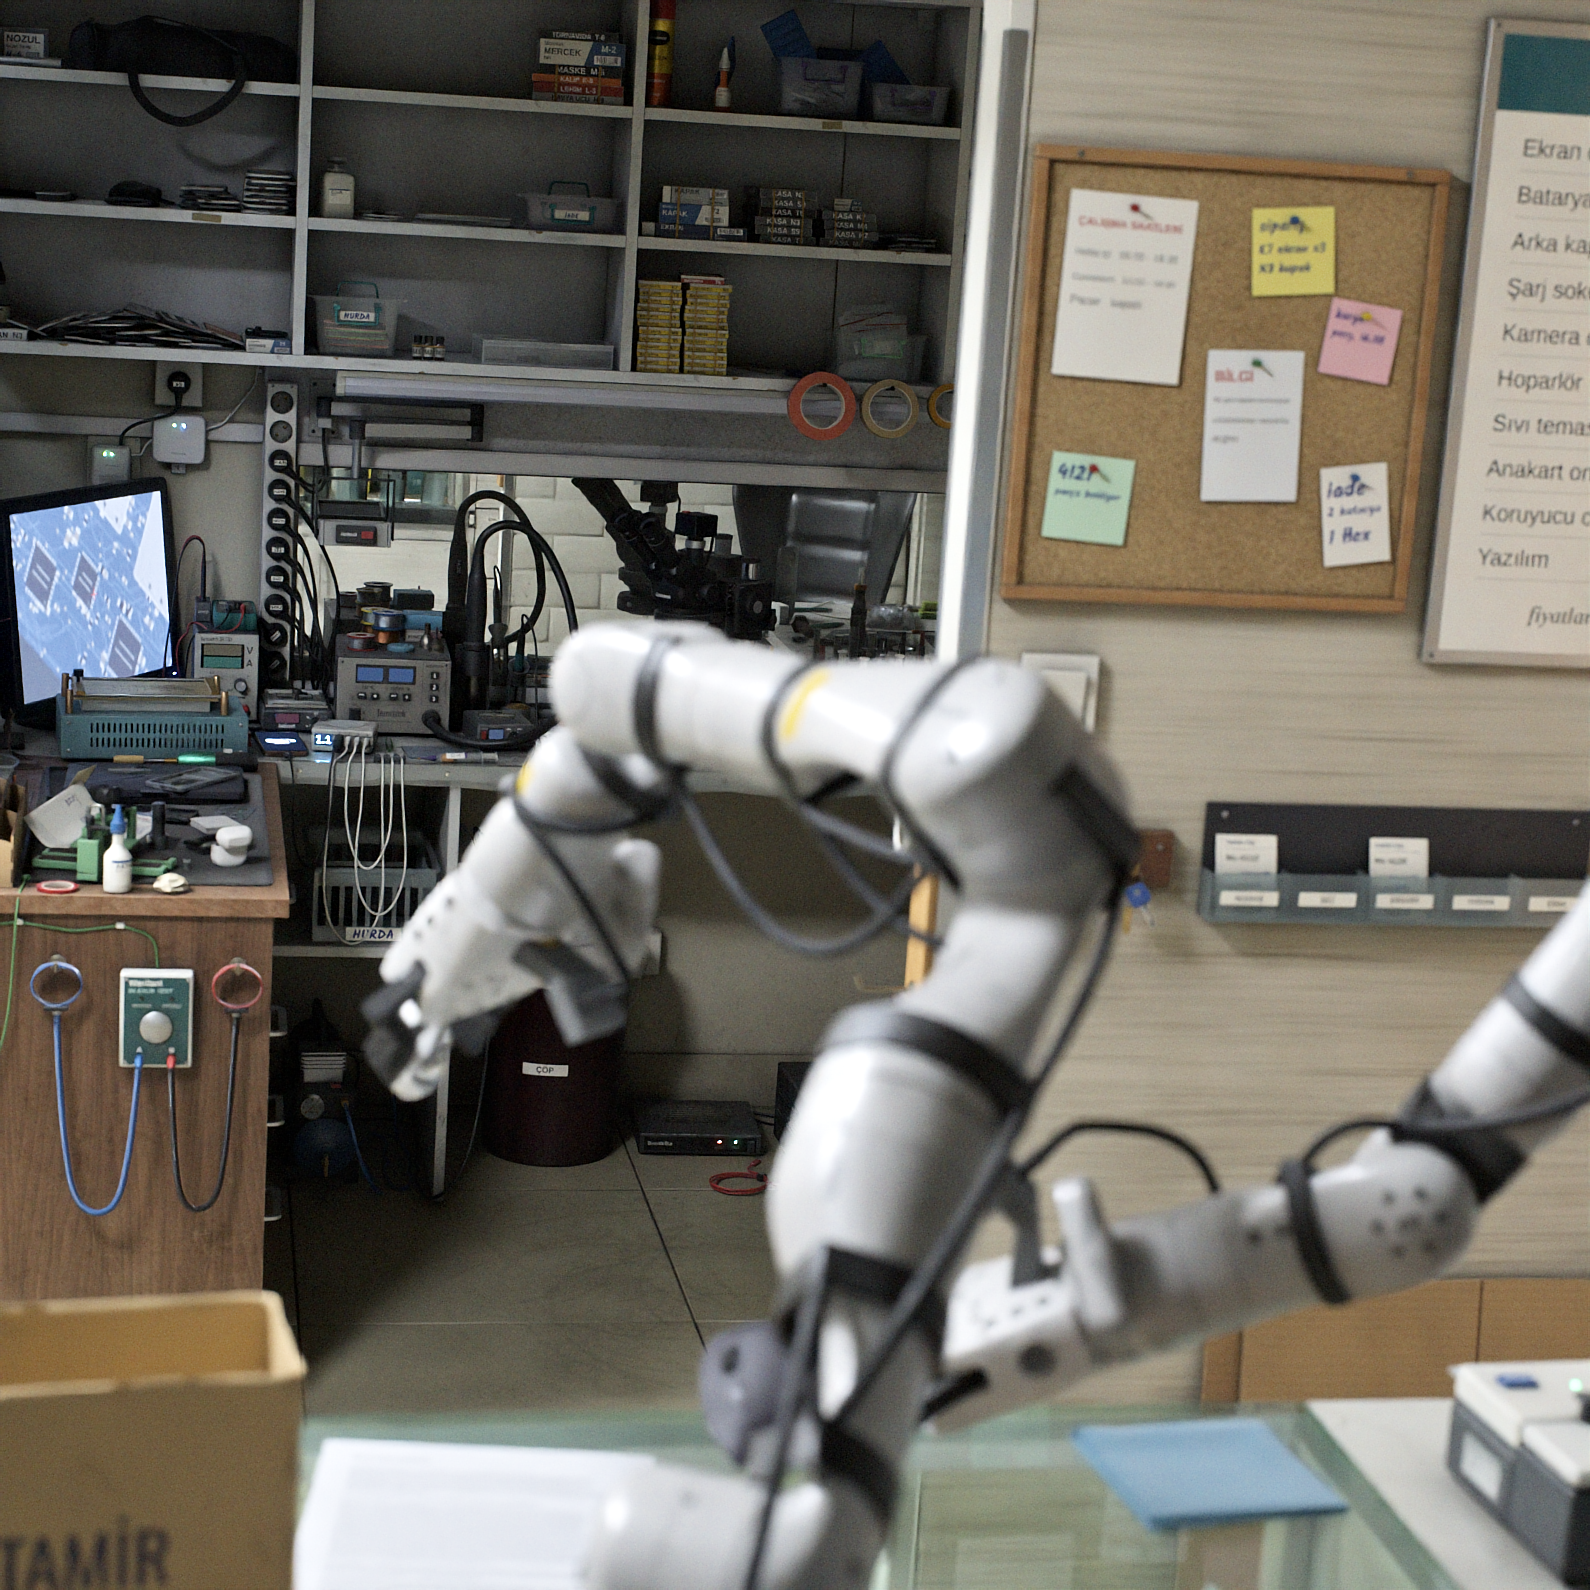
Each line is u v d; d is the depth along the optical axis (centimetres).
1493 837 329.2
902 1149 131.1
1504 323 316.3
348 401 539.4
